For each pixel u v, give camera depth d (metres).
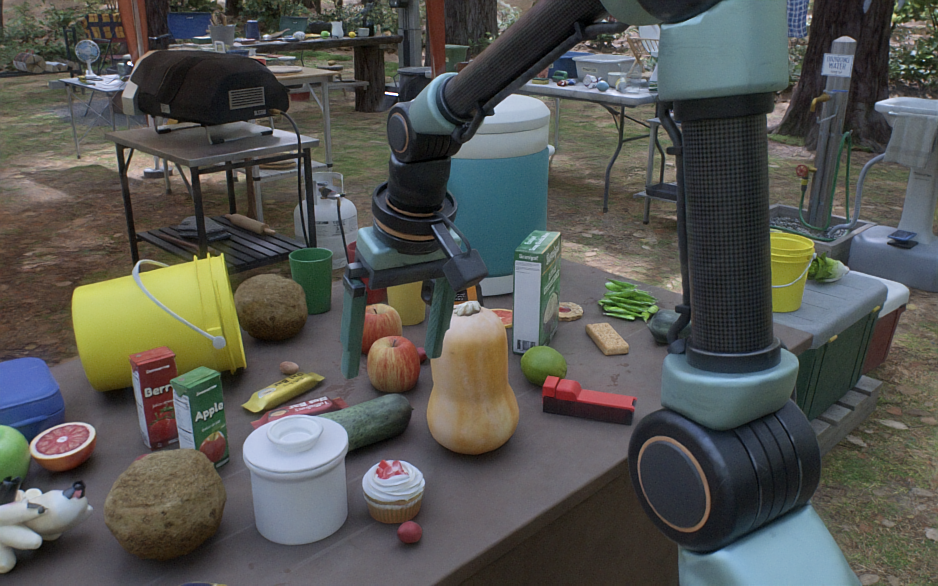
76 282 3.974
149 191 5.613
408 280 0.702
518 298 1.244
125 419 1.091
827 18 6.988
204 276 1.132
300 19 9.875
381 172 6.157
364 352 1.269
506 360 0.980
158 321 1.099
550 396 1.104
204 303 1.113
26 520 0.808
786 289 2.416
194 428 0.942
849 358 2.610
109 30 10.280
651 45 5.144
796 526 0.425
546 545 0.961
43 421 1.009
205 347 1.121
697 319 0.411
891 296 3.006
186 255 3.639
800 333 1.358
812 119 7.181
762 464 0.405
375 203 0.664
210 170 3.336
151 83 3.565
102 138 7.341
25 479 0.962
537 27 0.480
